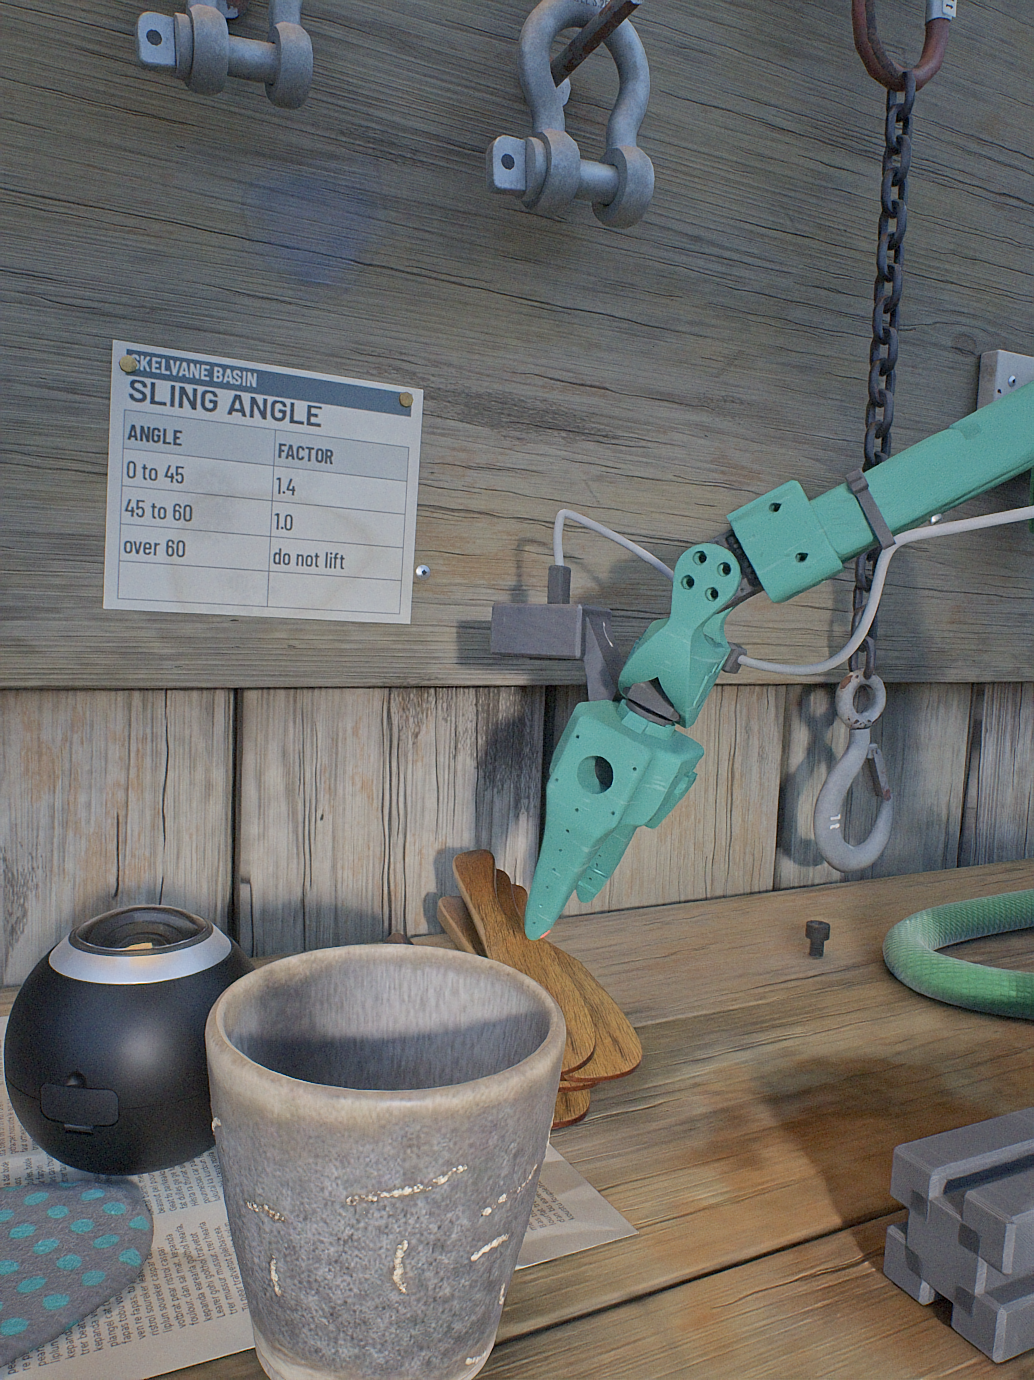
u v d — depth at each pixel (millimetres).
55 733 500
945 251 692
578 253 566
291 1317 227
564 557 581
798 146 628
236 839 562
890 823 649
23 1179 326
